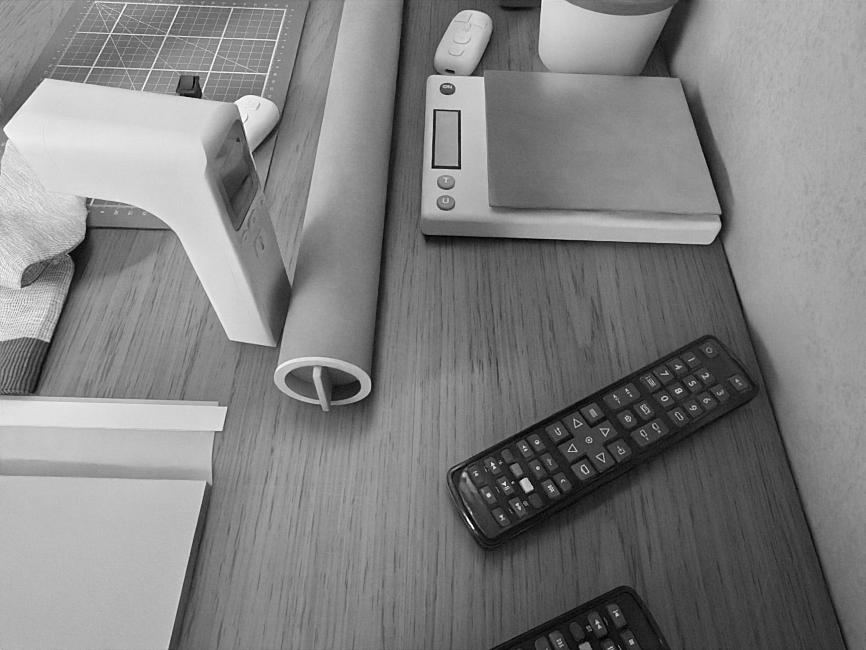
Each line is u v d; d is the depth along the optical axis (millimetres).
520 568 318
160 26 563
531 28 586
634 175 434
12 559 301
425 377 377
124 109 264
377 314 401
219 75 527
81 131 258
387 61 476
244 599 305
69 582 296
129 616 289
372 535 324
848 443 310
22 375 359
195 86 480
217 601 304
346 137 414
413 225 444
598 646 282
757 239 402
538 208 417
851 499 306
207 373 373
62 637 284
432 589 311
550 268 427
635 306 412
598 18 481
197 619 300
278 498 333
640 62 529
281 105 508
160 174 263
